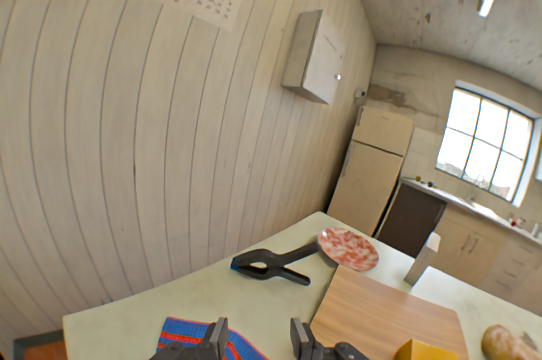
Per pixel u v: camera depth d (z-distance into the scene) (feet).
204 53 1.697
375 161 5.071
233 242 3.413
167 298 0.715
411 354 0.460
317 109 4.091
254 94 2.533
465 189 4.606
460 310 0.837
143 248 1.885
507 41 1.771
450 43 3.655
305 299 0.978
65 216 0.988
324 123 4.621
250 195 3.328
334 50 2.881
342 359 0.222
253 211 3.578
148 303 0.636
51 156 0.787
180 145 1.943
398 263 1.493
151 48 1.233
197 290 0.841
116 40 0.931
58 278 0.882
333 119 4.980
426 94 5.236
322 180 5.957
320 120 4.393
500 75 3.049
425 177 5.620
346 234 1.822
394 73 5.887
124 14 0.855
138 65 1.215
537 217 2.397
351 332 0.709
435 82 4.913
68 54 0.631
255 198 3.479
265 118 2.908
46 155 0.740
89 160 1.132
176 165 1.988
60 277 0.907
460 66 4.104
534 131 2.568
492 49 2.492
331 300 0.923
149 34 1.145
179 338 0.537
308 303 0.950
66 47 0.586
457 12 2.293
